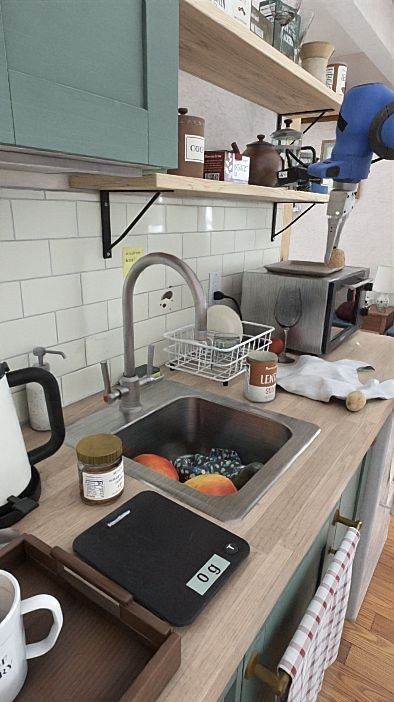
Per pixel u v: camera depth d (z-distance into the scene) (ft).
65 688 1.309
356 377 3.820
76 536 1.951
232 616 1.588
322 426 3.015
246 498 2.228
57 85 1.552
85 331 3.236
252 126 4.647
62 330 3.056
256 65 3.372
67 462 2.511
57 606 1.312
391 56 8.327
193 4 2.408
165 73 1.982
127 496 2.230
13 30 1.410
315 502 2.224
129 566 1.723
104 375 2.877
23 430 2.853
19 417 2.907
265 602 1.667
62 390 3.170
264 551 1.895
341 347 4.797
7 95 1.412
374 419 3.138
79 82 1.652
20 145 1.486
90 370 3.362
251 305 4.653
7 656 1.203
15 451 2.028
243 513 2.111
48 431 2.849
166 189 2.710
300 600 2.903
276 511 2.149
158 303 3.888
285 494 2.280
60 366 3.108
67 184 2.880
